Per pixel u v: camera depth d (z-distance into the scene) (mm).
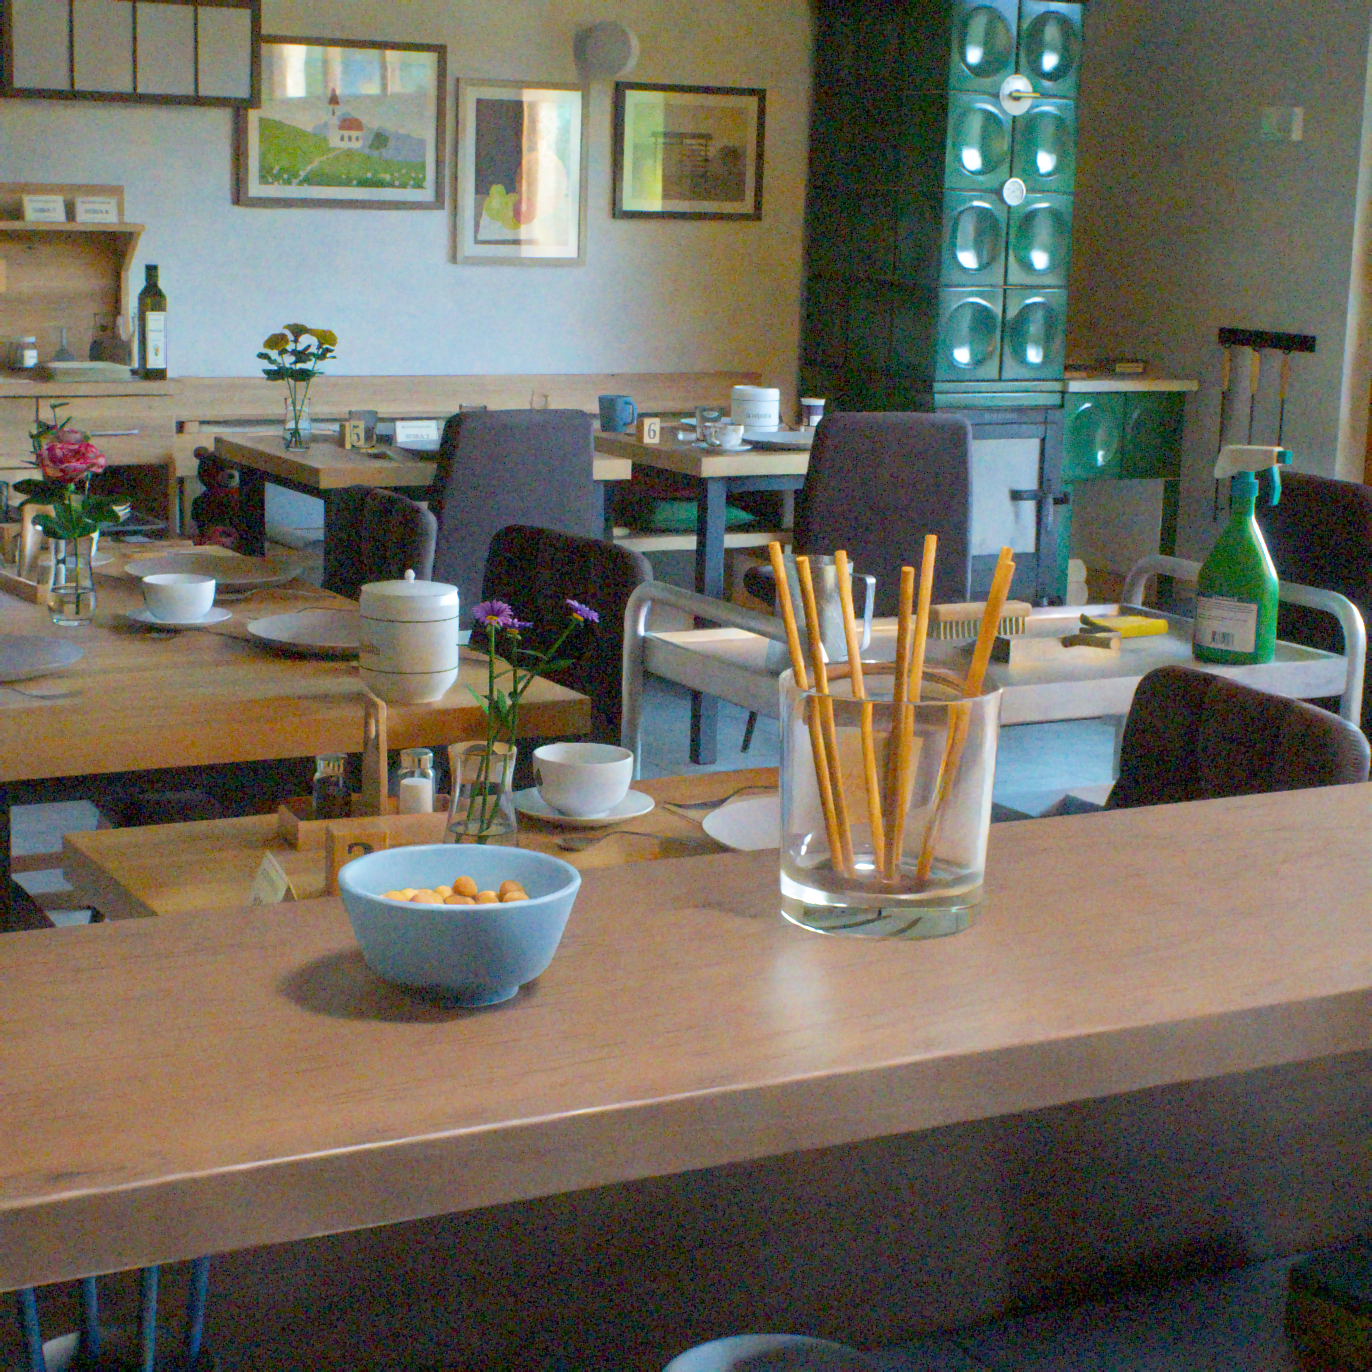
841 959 906
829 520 5852
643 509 6896
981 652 922
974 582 7019
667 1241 1016
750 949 914
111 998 839
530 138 6916
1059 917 967
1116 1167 1123
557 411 5645
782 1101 784
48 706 3036
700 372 7306
